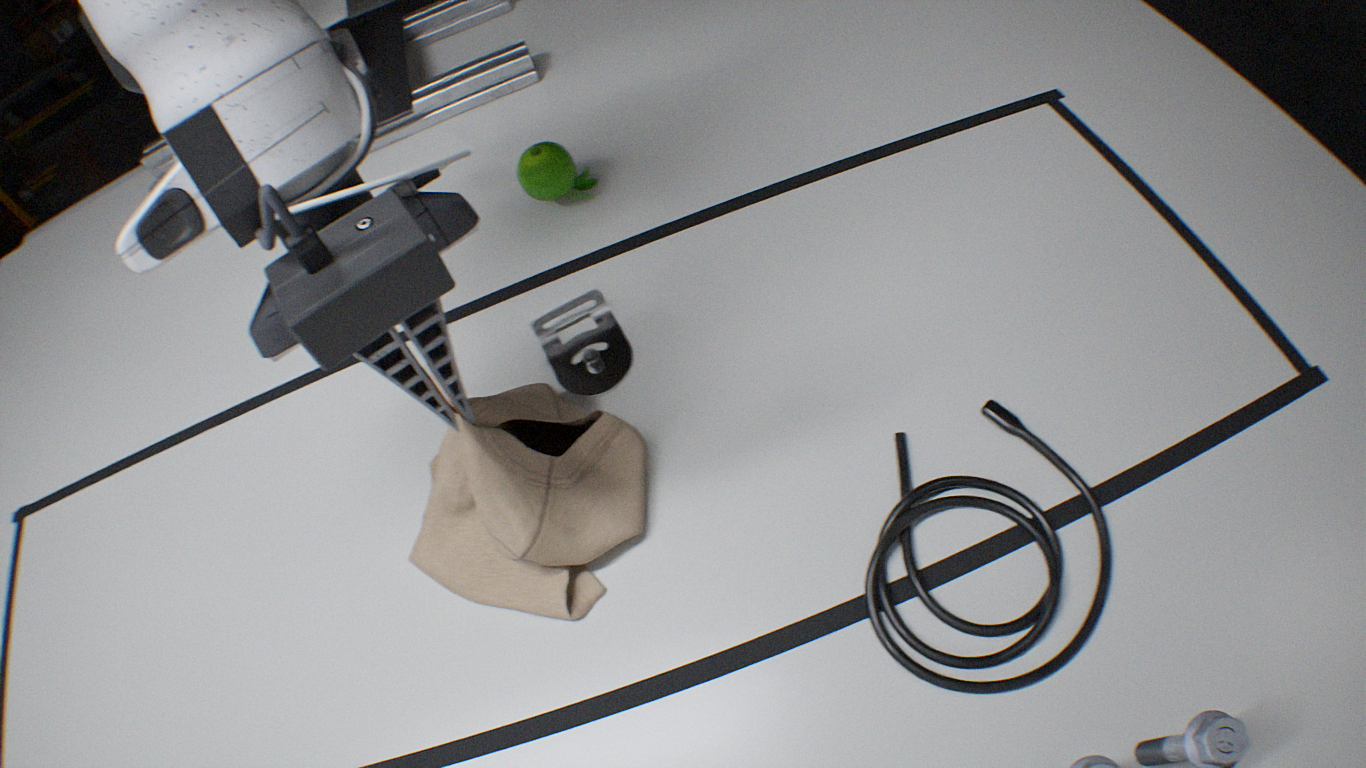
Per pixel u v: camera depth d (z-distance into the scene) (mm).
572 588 493
